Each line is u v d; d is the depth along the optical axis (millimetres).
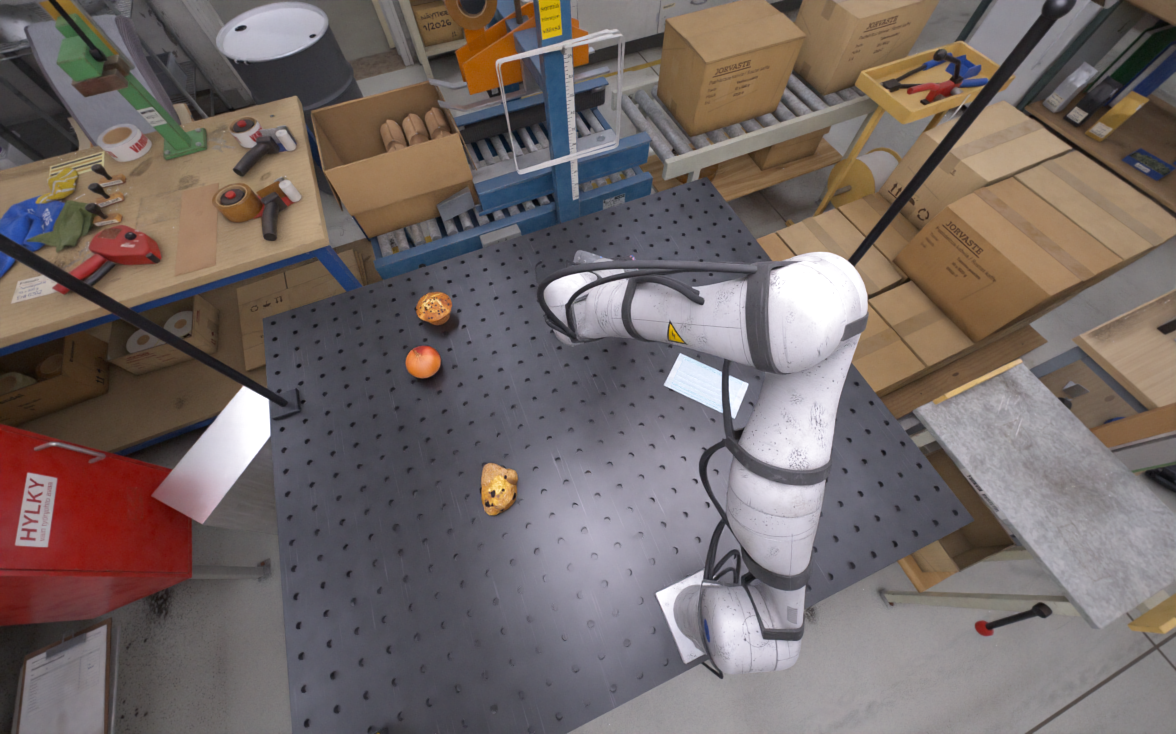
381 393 1042
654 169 2151
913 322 1527
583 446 972
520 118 1685
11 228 1171
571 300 455
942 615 1486
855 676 1413
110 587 1097
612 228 1269
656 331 460
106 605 1179
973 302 1433
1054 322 2006
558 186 1427
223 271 1154
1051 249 1307
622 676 778
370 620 826
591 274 616
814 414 414
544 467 953
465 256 1231
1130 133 2266
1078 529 946
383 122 1495
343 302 1166
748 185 2087
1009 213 1376
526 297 1162
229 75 2725
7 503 908
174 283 1130
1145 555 920
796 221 2322
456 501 923
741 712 1377
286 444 988
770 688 1403
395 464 962
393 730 750
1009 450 1027
